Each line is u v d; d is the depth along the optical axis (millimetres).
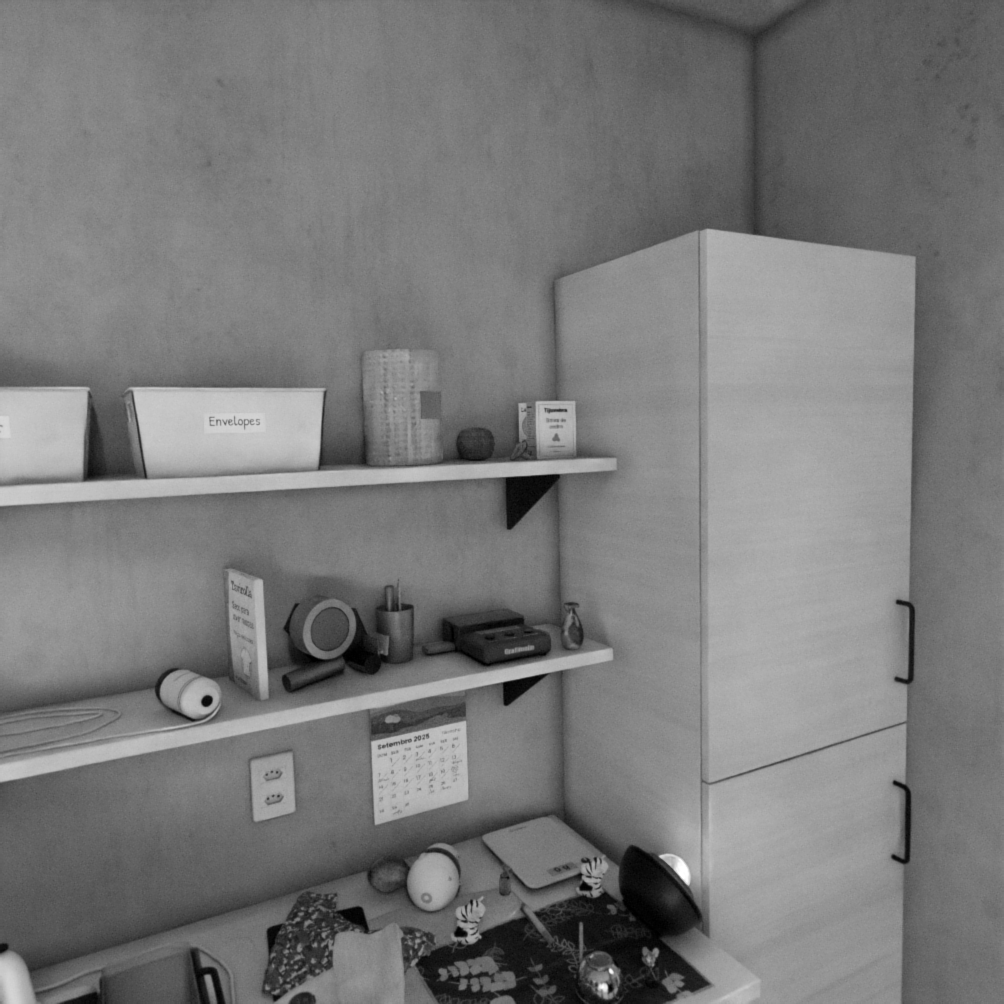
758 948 1425
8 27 1184
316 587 1466
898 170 1589
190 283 1328
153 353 1308
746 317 1312
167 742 1132
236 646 1329
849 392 1447
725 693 1344
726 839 1368
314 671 1314
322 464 1457
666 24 1770
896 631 1559
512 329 1631
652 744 1468
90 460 1273
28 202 1210
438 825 1622
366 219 1467
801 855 1465
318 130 1415
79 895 1307
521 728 1704
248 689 1297
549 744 1742
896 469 1527
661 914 1273
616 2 1702
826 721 1475
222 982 1238
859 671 1512
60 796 1284
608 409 1525
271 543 1421
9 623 1234
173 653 1353
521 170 1617
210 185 1334
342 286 1454
